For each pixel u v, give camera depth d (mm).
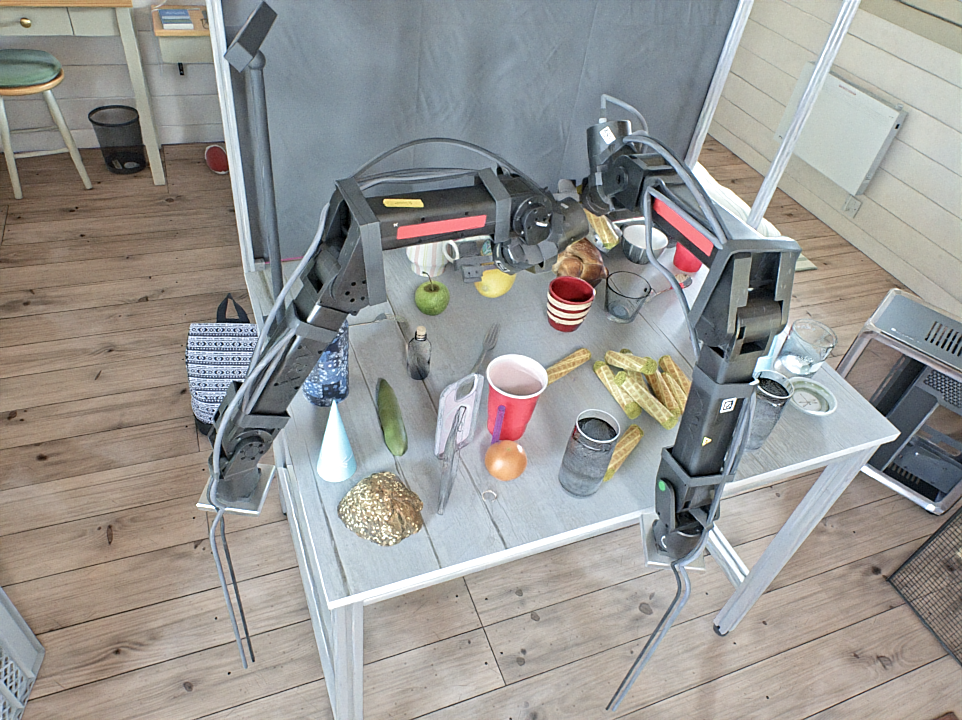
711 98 1486
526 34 1255
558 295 1337
